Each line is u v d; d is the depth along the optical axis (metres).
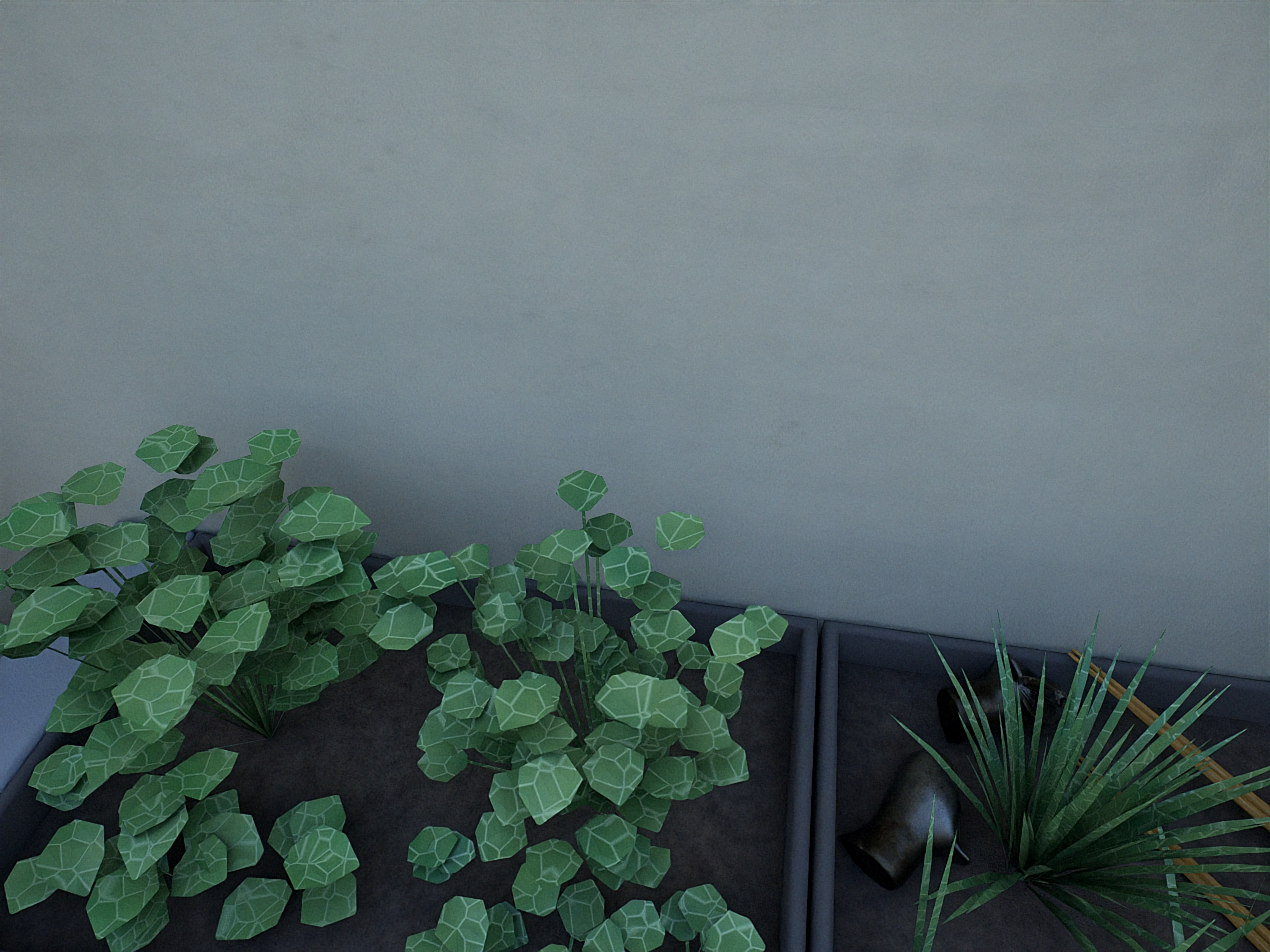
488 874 0.573
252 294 0.565
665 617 0.476
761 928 0.546
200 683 0.538
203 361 0.617
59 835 0.547
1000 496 0.563
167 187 0.520
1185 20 0.365
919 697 0.664
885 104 0.411
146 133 0.497
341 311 0.561
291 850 0.530
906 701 0.662
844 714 0.655
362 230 0.515
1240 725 0.642
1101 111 0.395
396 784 0.621
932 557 0.613
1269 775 0.613
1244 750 0.628
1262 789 0.606
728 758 0.481
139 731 0.463
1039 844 0.503
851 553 0.626
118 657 0.508
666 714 0.454
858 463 0.567
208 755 0.500
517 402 0.587
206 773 0.490
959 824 0.554
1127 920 0.506
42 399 0.680
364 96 0.457
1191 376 0.478
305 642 0.552
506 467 0.633
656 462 0.601
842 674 0.681
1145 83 0.384
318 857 0.524
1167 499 0.539
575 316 0.529
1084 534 0.572
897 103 0.409
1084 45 0.378
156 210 0.534
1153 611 0.609
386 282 0.538
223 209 0.524
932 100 0.405
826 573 0.646
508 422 0.601
